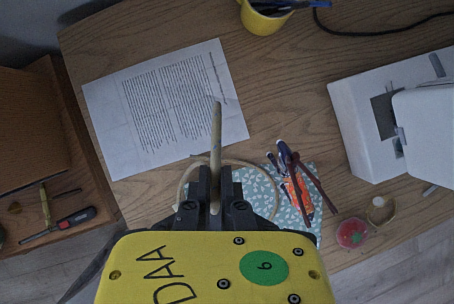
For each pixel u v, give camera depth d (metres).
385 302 1.417
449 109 0.219
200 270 0.111
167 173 0.488
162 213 0.499
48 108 0.505
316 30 0.460
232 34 0.456
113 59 0.453
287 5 0.356
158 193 0.493
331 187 0.505
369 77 0.390
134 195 0.492
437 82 0.275
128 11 0.441
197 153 0.485
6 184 0.356
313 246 0.130
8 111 0.383
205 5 0.446
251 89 0.472
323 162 0.497
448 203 0.525
